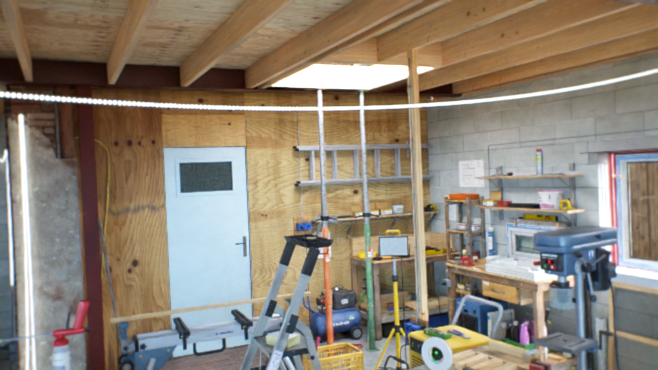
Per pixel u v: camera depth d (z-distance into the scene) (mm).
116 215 5550
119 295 5562
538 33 3746
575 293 2541
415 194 4019
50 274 4879
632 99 4583
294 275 6340
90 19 3646
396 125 6909
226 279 6047
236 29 3550
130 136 5605
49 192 4878
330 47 3817
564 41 4322
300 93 5820
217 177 6023
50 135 4888
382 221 6824
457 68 5468
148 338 3674
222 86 5391
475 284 6306
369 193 6748
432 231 7109
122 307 5574
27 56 4002
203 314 5943
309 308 6047
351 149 6510
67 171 4935
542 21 3712
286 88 5666
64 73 4821
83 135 4865
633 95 4574
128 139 5597
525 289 5006
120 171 5566
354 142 6663
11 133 4760
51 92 4893
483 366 2729
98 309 4914
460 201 6204
